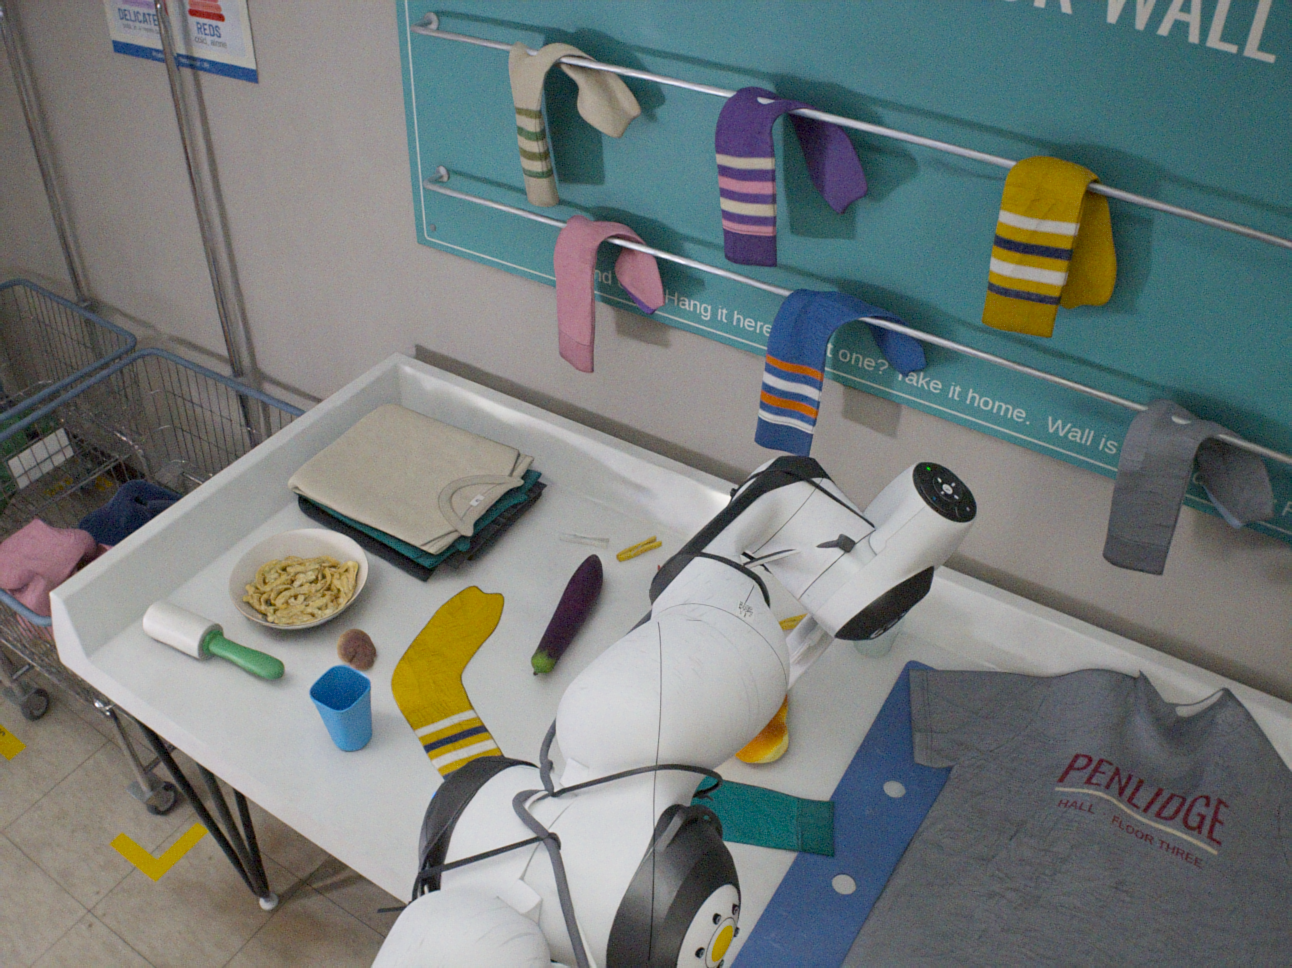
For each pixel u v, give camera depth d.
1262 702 1.283
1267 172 0.998
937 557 0.930
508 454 1.657
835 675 1.417
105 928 1.894
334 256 1.879
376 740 1.311
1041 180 1.066
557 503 1.679
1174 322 1.137
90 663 1.386
